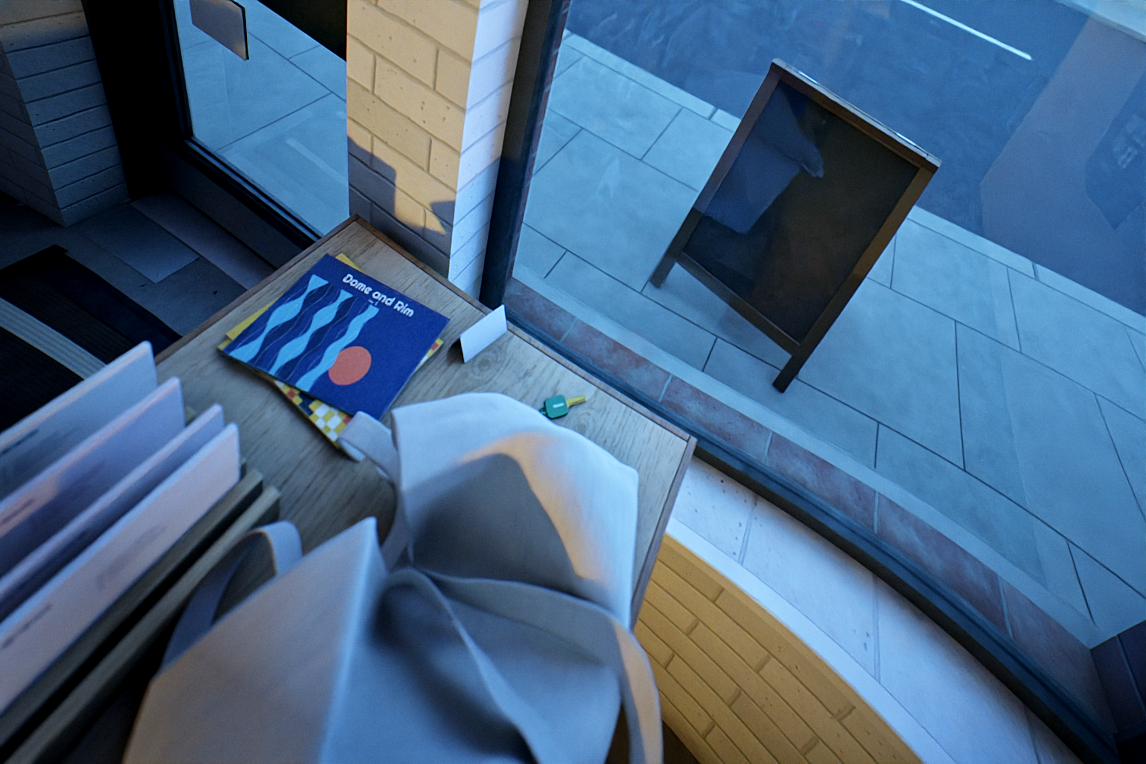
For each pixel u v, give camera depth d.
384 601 0.476
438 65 0.684
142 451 0.492
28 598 0.418
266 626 0.381
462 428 0.493
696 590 0.885
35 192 1.424
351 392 0.606
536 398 0.678
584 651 0.443
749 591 0.793
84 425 0.490
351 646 0.372
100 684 0.430
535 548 0.485
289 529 0.482
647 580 0.558
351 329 0.662
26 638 0.404
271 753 0.349
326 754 0.346
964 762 0.752
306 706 0.356
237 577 0.493
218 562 0.472
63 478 0.444
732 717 0.952
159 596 0.470
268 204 1.389
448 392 0.649
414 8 0.668
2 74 1.239
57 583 0.402
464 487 0.498
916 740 0.747
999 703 0.804
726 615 0.873
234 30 1.196
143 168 1.516
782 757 0.920
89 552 0.411
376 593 0.451
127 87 1.388
